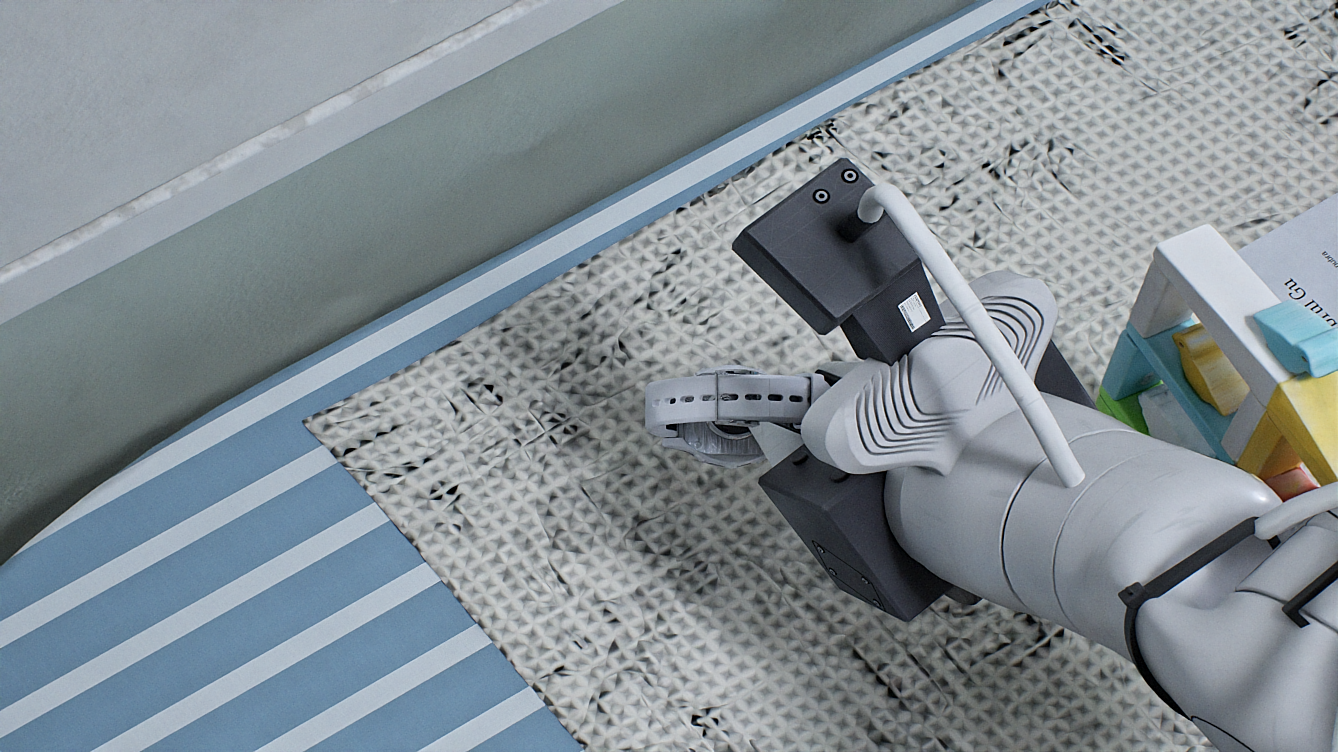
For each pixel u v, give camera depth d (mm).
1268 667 708
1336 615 709
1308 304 1108
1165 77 1157
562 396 1088
